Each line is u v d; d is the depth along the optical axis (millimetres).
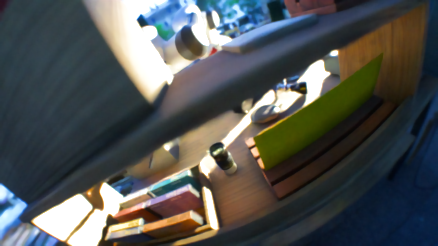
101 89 89
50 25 60
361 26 68
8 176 103
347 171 162
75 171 100
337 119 217
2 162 92
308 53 74
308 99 383
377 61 159
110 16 94
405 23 98
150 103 100
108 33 81
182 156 475
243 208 240
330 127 225
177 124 82
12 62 60
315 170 191
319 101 171
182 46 339
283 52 74
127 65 89
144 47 153
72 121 94
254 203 238
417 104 155
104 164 86
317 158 218
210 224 200
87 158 111
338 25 70
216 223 218
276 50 82
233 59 118
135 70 99
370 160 169
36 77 72
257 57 89
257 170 295
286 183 203
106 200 313
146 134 82
